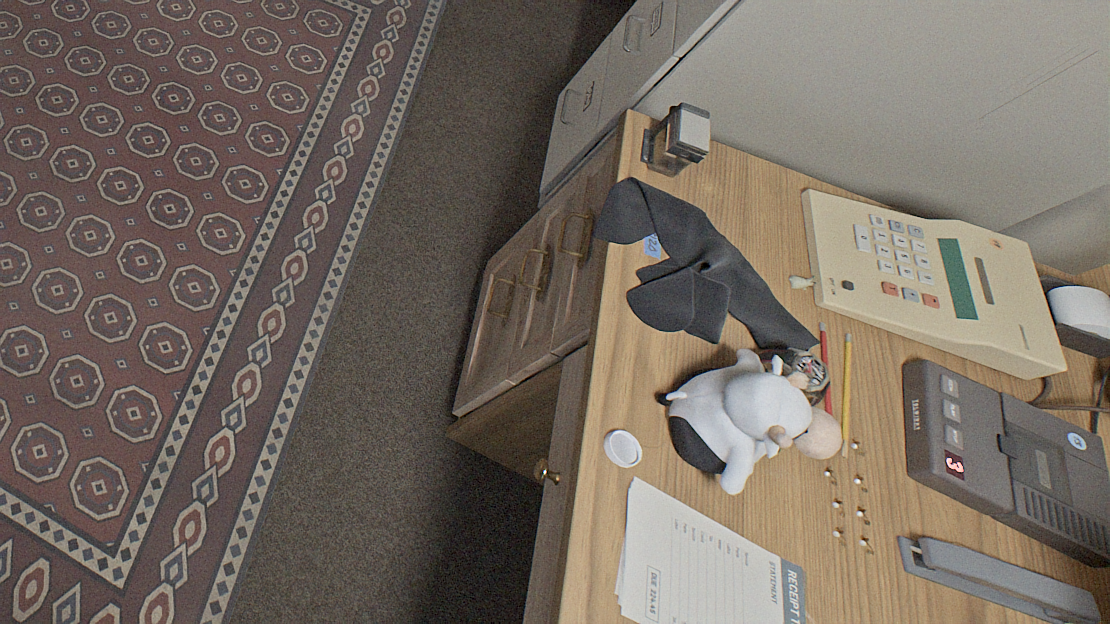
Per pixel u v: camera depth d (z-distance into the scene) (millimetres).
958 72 1239
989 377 1050
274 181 2018
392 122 2146
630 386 1027
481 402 1490
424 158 2084
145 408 1664
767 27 1335
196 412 1663
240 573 1487
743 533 926
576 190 1407
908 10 1204
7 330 1756
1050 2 1104
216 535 1524
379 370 1736
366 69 2258
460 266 1896
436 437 1654
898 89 1307
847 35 1279
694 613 870
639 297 1091
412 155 2089
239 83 2210
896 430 1004
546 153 2107
